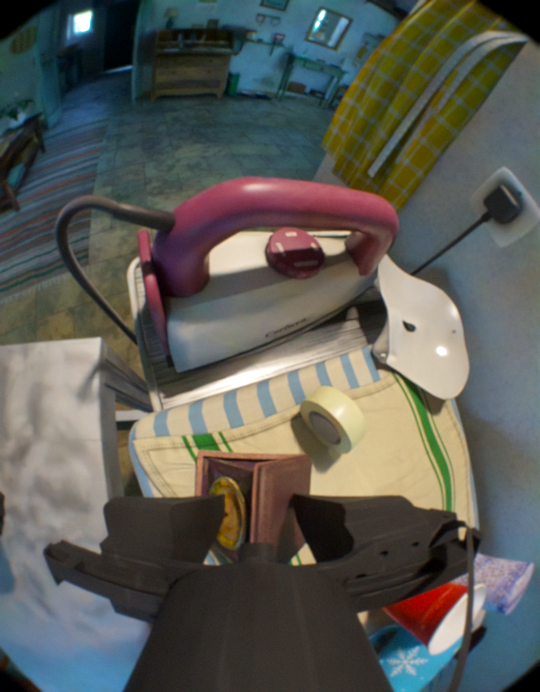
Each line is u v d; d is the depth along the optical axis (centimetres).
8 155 62.1
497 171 15.9
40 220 104.0
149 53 116.6
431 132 18.6
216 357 20.3
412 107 18.8
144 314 22.6
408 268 36.6
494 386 26.5
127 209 9.3
